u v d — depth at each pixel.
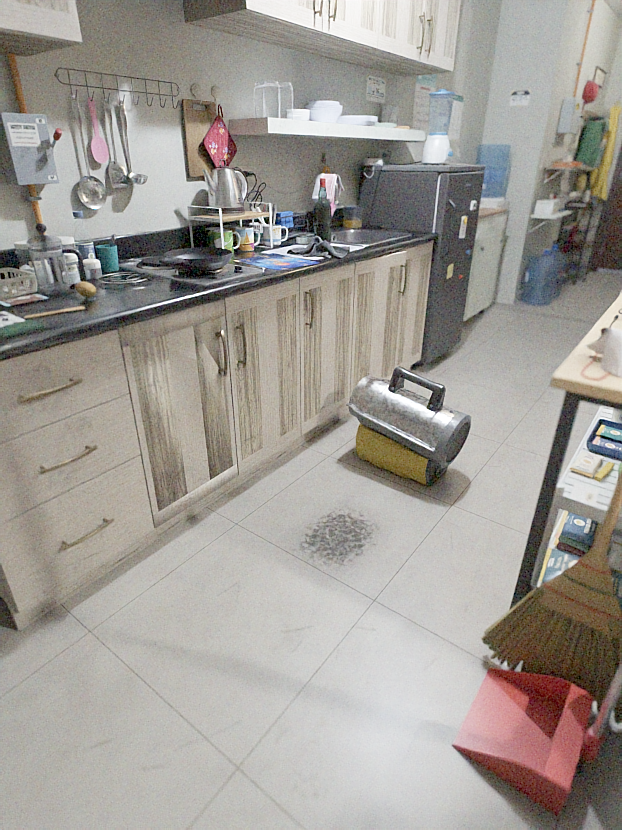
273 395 2.003
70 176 1.697
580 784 1.092
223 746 1.164
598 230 5.809
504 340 3.750
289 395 2.091
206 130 2.055
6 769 1.120
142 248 1.967
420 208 2.783
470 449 2.348
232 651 1.388
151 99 1.850
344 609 1.517
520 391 2.931
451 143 3.870
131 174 1.859
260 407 1.957
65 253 1.471
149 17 1.761
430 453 1.971
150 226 1.991
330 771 1.116
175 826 1.024
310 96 2.505
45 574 1.393
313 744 1.167
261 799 1.067
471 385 3.009
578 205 5.139
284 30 1.978
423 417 1.977
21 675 1.324
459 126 3.897
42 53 1.533
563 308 4.546
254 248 2.267
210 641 1.416
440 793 1.077
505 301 4.693
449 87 3.602
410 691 1.283
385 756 1.144
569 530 1.605
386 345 2.607
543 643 1.243
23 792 1.080
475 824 1.027
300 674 1.326
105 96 1.716
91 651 1.388
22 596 1.355
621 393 1.025
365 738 1.179
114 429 1.443
